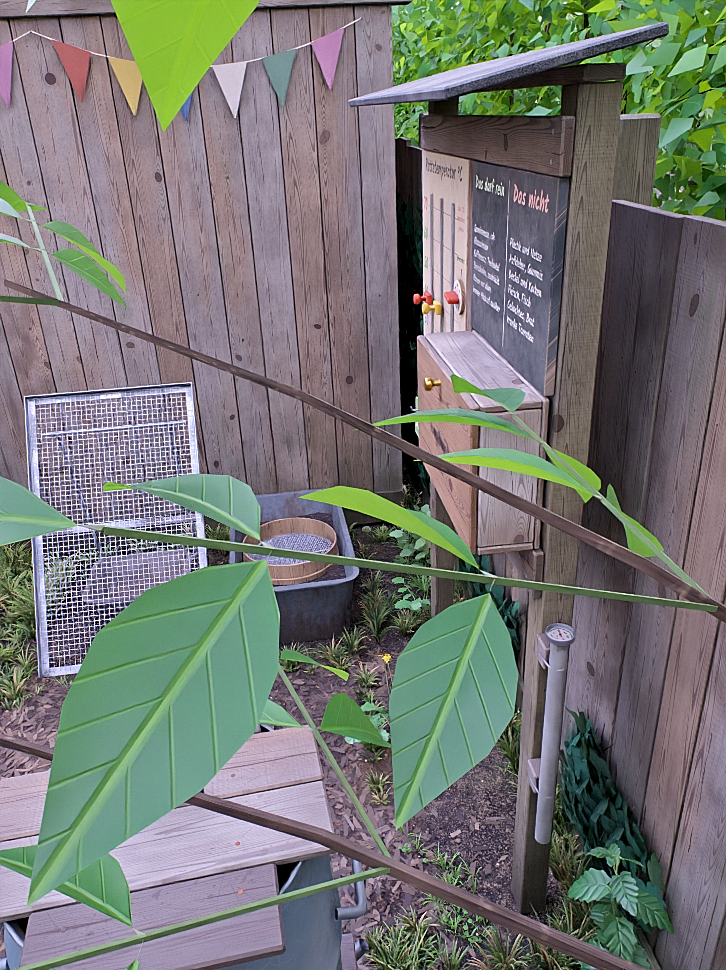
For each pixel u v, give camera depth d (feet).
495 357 4.756
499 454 0.862
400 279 11.980
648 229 4.217
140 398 10.180
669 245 4.016
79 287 9.466
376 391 10.565
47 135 8.704
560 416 4.065
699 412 3.902
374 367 10.410
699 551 4.035
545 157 3.676
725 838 4.060
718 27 6.255
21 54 8.336
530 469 0.800
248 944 2.470
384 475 11.146
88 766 0.384
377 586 9.885
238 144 8.999
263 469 10.857
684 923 4.625
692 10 6.206
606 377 4.973
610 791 5.276
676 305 4.021
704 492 3.931
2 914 2.608
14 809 2.999
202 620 0.441
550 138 3.589
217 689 0.417
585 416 4.084
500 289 4.602
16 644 9.255
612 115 3.441
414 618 9.359
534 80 3.908
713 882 4.231
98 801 0.381
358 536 11.218
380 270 9.851
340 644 8.960
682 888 4.606
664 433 4.279
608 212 3.628
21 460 10.341
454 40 13.581
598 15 8.196
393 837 6.556
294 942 2.794
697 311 3.829
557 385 3.995
